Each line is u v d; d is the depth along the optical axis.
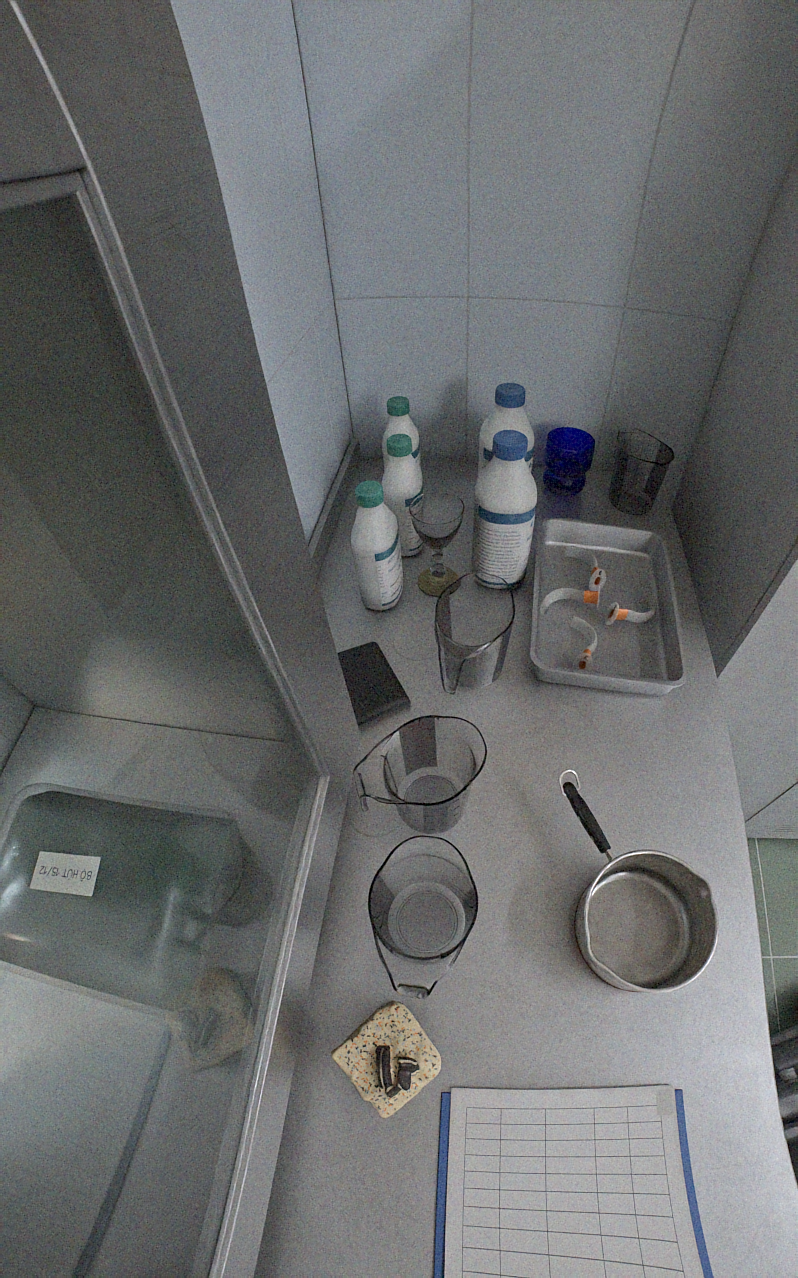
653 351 0.756
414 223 0.653
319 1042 0.438
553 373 0.821
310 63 0.505
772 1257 0.325
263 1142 0.310
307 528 0.775
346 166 0.594
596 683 0.641
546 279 0.696
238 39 0.385
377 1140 0.385
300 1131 0.390
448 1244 0.334
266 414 0.261
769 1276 0.320
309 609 0.366
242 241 0.455
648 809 0.559
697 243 0.608
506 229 0.644
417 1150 0.379
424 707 0.654
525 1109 0.393
